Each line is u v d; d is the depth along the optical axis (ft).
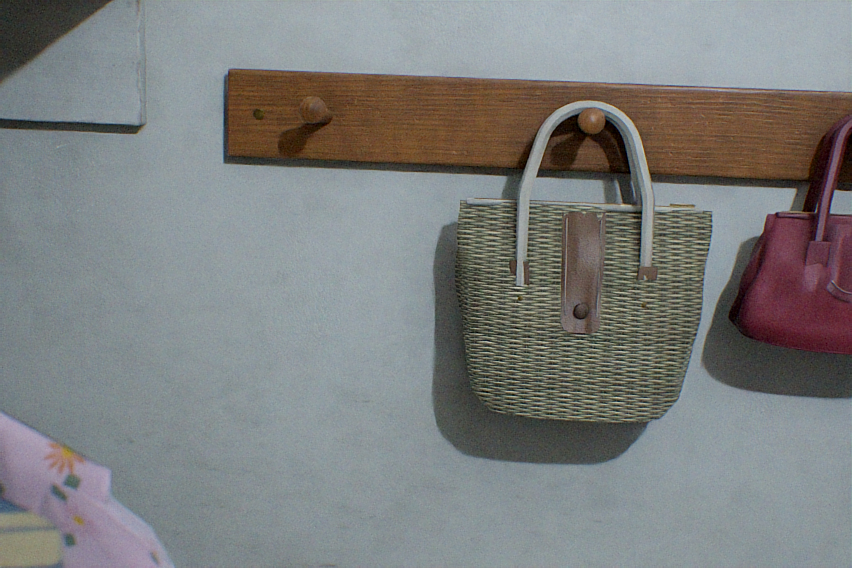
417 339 3.533
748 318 3.144
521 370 3.163
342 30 3.358
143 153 3.476
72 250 3.555
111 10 3.333
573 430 3.556
